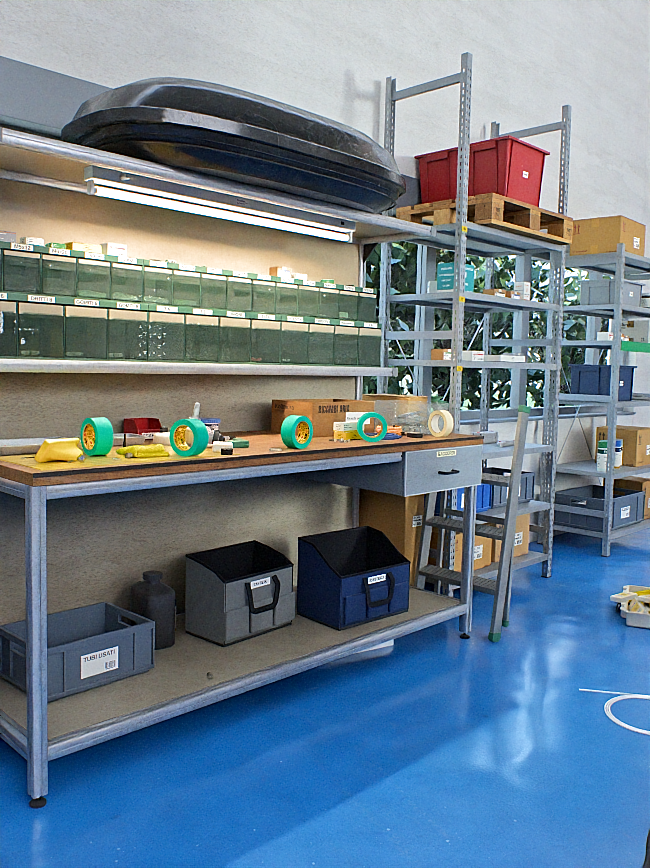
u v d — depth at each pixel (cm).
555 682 297.1
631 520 535.2
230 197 285.8
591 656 325.2
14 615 269.2
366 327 365.0
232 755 235.9
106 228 283.9
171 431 237.9
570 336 1080.7
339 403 320.3
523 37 491.0
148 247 296.7
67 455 216.0
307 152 269.5
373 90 397.1
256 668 263.3
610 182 587.4
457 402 373.2
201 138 244.6
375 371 359.2
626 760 238.0
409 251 921.8
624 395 522.1
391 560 334.3
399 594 321.8
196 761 231.7
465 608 341.0
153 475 221.1
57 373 274.4
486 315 470.3
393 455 298.4
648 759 238.8
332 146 279.3
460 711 270.1
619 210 601.0
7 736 215.6
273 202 285.9
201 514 323.0
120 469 213.0
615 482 566.6
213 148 247.4
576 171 549.7
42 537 200.8
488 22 463.4
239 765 230.1
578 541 545.8
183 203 274.3
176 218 304.6
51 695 232.1
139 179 258.9
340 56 379.0
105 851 187.6
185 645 283.0
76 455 218.4
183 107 240.4
